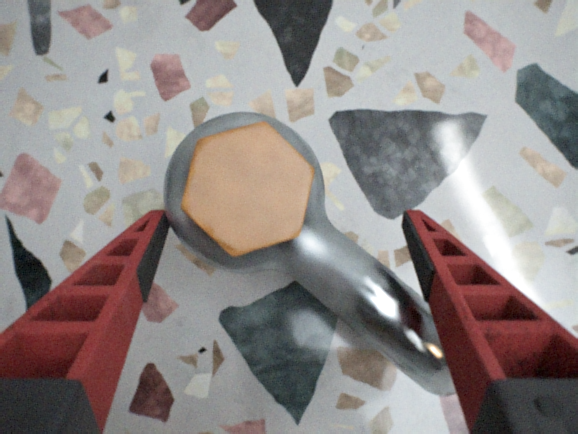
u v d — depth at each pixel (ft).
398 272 0.721
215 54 0.817
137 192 0.771
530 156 0.748
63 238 0.761
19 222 0.771
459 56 0.791
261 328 0.714
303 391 0.691
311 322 0.712
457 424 0.671
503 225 0.727
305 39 0.813
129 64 0.821
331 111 0.783
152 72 0.816
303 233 0.436
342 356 0.699
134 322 0.380
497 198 0.737
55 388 0.275
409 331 0.413
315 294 0.449
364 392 0.687
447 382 0.443
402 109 0.777
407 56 0.796
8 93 0.822
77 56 0.830
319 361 0.699
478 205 0.736
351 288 0.420
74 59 0.829
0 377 0.310
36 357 0.331
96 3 0.851
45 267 0.752
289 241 0.435
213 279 0.734
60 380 0.280
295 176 0.396
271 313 0.718
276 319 0.715
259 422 0.686
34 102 0.816
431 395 0.681
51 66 0.829
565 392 0.273
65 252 0.756
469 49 0.793
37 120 0.808
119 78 0.817
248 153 0.392
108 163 0.784
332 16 0.820
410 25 0.808
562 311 0.696
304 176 0.397
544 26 0.795
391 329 0.414
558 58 0.781
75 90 0.816
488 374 0.285
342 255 0.434
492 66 0.784
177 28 0.832
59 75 0.824
